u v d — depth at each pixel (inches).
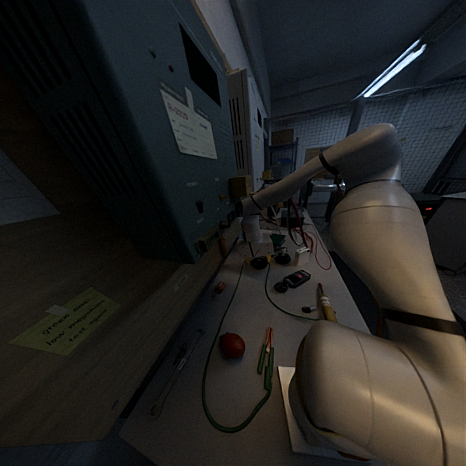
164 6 4.74
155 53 4.45
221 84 9.11
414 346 4.71
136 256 10.26
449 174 70.13
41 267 6.16
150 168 4.75
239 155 18.52
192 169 6.73
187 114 6.14
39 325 6.18
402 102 96.27
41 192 6.05
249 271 25.21
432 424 3.32
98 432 8.59
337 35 68.14
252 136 16.86
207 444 9.44
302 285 21.07
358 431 3.69
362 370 4.19
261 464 8.62
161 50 4.73
